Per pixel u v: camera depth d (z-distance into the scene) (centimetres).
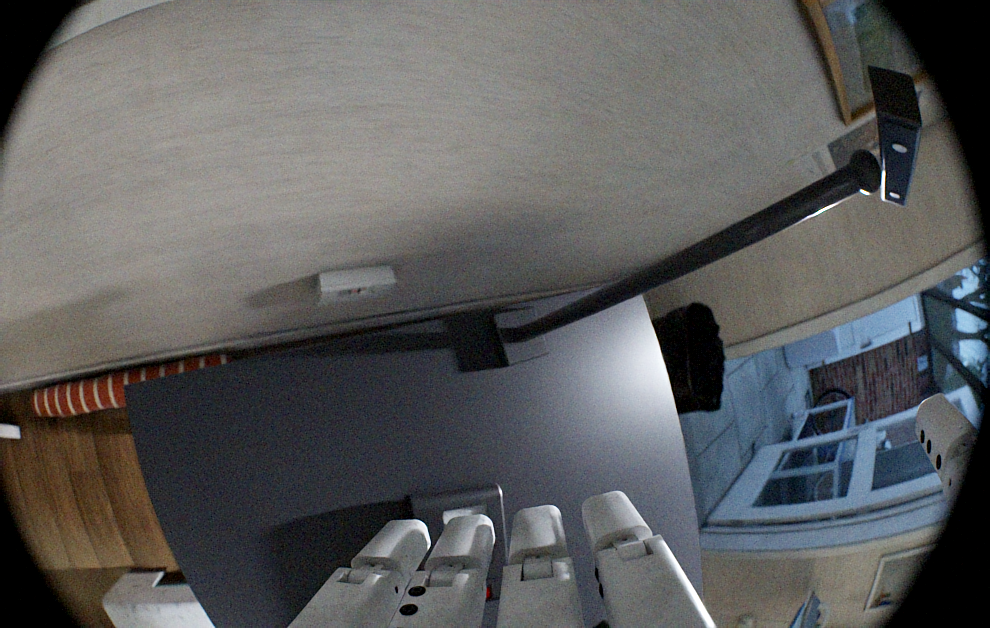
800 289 106.3
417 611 5.4
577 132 44.7
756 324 126.0
